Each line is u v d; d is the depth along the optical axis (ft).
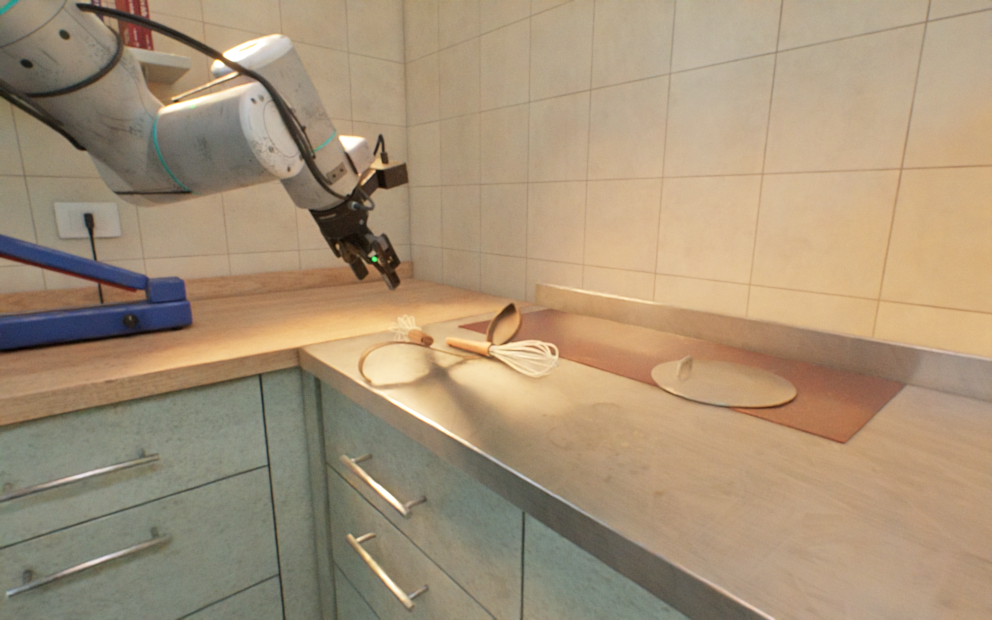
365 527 2.896
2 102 3.630
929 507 1.508
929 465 1.752
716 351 3.071
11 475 2.420
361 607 3.117
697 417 2.135
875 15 2.493
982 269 2.330
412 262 6.003
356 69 5.253
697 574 1.230
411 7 5.356
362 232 2.427
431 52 5.203
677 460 1.776
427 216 5.667
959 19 2.274
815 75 2.716
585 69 3.815
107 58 1.550
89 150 1.702
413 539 2.465
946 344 2.462
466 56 4.806
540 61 4.133
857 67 2.575
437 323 3.770
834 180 2.716
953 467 1.740
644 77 3.462
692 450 1.849
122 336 3.354
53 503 2.543
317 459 3.273
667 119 3.379
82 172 3.978
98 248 4.120
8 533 2.449
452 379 2.576
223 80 1.778
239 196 4.734
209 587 3.115
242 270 4.857
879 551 1.315
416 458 2.330
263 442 3.185
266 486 3.244
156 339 3.287
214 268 4.697
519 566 1.855
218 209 4.638
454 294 4.968
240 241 4.804
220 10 4.395
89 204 4.016
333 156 2.161
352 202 2.309
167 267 4.454
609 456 1.801
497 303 4.536
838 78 2.641
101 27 1.554
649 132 3.491
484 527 1.991
